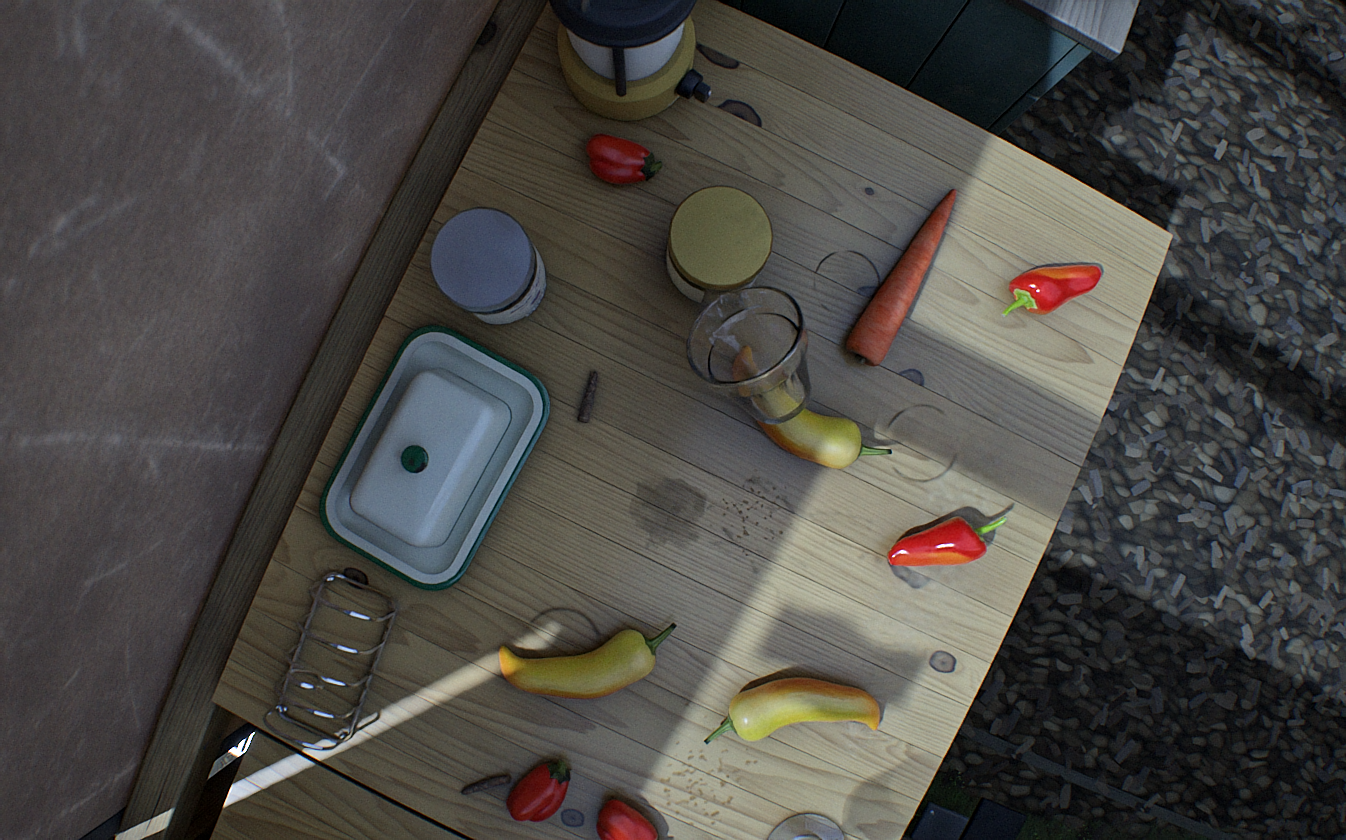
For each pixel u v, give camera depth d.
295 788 0.796
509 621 0.802
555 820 0.796
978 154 0.817
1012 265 0.813
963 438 0.808
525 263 0.706
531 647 0.801
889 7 0.980
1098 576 1.698
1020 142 1.728
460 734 0.798
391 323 0.811
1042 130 1.727
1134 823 1.682
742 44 0.820
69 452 0.531
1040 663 1.693
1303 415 1.711
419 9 0.727
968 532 0.768
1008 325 0.812
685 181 0.815
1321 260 1.722
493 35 0.855
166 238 0.538
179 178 0.522
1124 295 0.813
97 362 0.522
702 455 0.807
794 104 0.818
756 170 0.816
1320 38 1.740
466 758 0.797
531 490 0.806
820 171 0.816
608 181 0.802
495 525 0.805
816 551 0.804
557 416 0.808
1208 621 1.696
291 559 0.803
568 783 0.787
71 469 0.541
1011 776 1.686
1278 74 1.737
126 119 0.446
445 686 0.800
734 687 0.800
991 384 0.810
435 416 0.746
